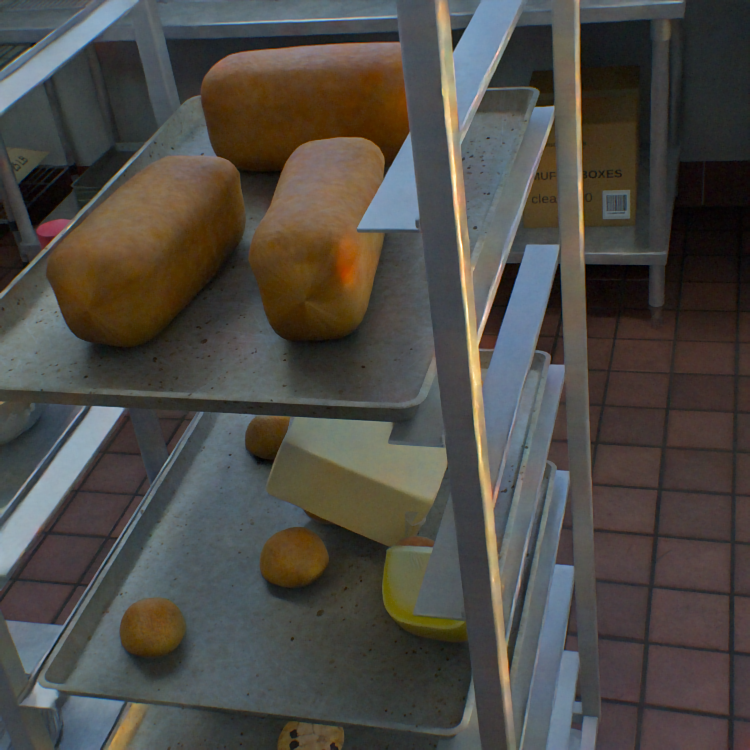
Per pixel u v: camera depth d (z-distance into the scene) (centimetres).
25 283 121.4
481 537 98.6
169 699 123.0
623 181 322.5
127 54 406.2
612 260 319.5
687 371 311.2
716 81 361.6
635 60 363.9
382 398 100.0
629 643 238.5
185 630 132.1
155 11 152.2
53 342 114.5
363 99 131.2
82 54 410.6
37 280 123.1
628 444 289.8
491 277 114.6
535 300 146.5
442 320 87.5
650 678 231.0
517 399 128.9
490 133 142.3
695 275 349.7
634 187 322.8
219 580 140.0
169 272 110.8
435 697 121.9
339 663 127.2
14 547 120.2
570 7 137.0
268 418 156.6
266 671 127.6
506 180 125.8
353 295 104.4
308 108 133.2
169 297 111.1
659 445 288.0
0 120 434.3
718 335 323.0
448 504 117.1
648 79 366.2
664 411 298.6
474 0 296.2
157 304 109.6
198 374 106.6
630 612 245.2
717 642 236.3
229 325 113.1
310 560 135.3
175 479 155.6
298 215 105.1
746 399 298.6
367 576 137.4
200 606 136.9
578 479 175.1
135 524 146.6
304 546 135.7
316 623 132.3
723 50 356.1
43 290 123.2
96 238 108.2
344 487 136.0
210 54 398.3
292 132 135.2
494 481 119.1
